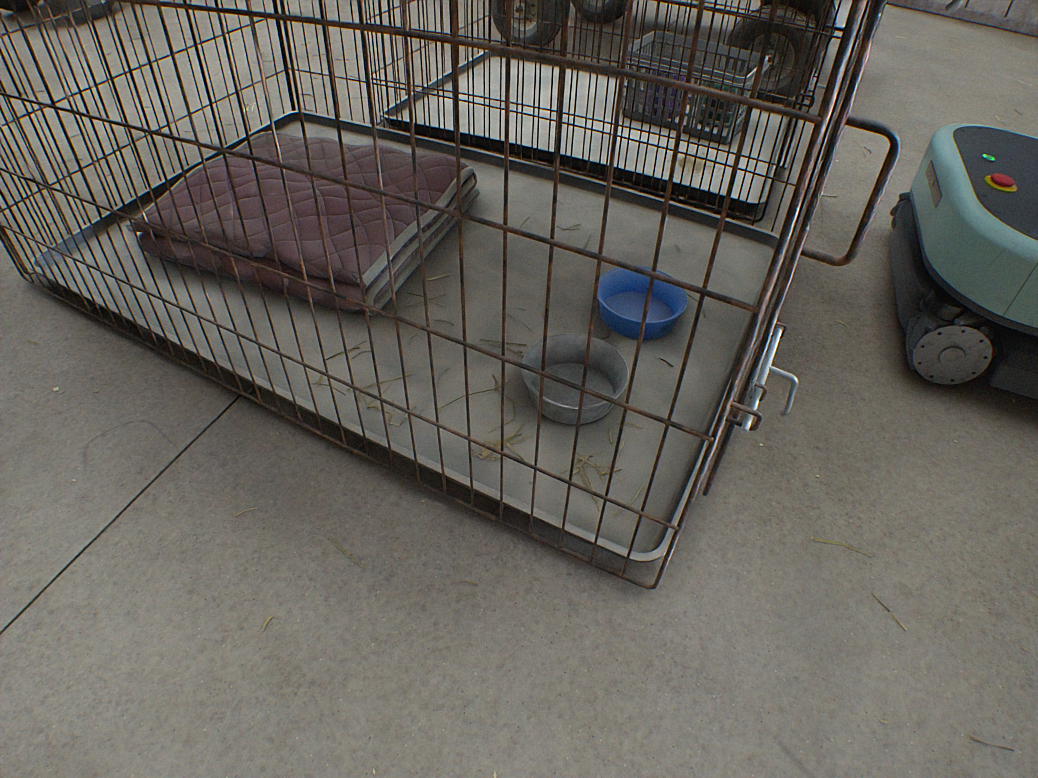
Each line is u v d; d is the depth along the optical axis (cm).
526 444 81.0
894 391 91.2
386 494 77.1
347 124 144.0
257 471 78.8
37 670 59.3
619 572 68.9
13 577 66.5
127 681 59.4
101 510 73.6
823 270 112.8
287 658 62.3
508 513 75.7
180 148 144.3
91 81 181.4
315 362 90.5
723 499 77.4
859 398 90.0
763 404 88.8
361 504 75.9
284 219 100.4
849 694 60.3
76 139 150.1
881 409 88.5
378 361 90.9
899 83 193.4
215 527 72.8
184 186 108.5
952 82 199.2
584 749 57.0
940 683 60.7
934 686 60.5
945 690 60.2
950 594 67.9
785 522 75.1
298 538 72.3
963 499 77.4
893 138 40.1
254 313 98.0
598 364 89.5
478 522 74.7
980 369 86.8
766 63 144.1
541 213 119.8
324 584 68.4
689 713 59.4
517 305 100.2
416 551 71.8
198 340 93.4
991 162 90.4
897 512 76.0
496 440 81.4
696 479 53.2
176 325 95.8
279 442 82.1
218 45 202.8
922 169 100.6
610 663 63.0
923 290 90.5
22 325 97.9
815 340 98.8
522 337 95.0
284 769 54.7
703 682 61.6
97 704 57.5
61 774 52.7
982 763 55.0
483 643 64.4
